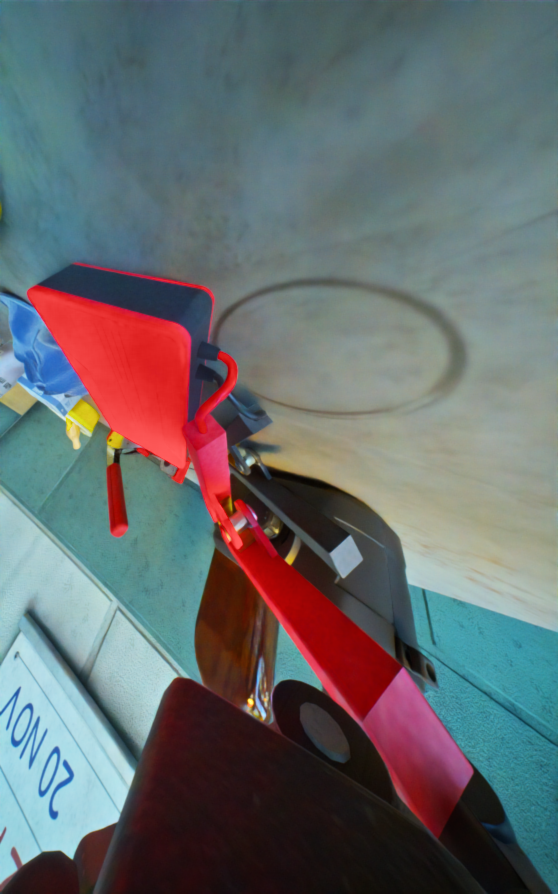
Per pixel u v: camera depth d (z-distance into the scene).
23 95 0.076
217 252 0.078
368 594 0.122
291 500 0.130
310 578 0.132
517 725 0.326
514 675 0.347
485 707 0.332
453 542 0.133
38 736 0.313
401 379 0.079
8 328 0.328
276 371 0.106
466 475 0.095
